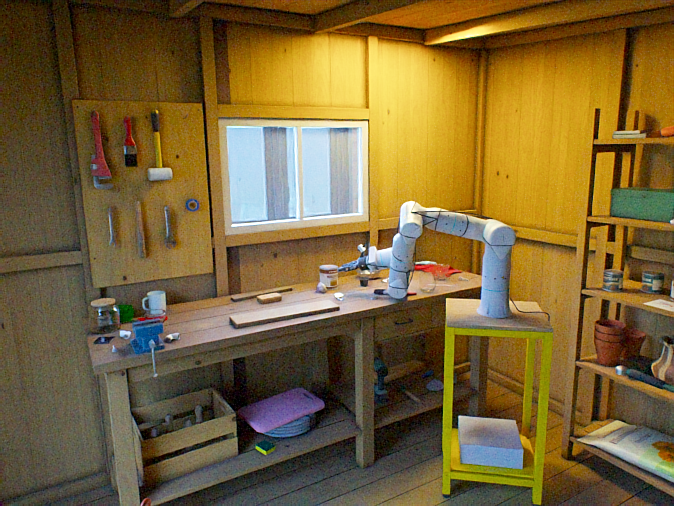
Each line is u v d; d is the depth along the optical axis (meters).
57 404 2.381
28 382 2.303
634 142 2.183
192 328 2.191
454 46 3.218
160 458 2.248
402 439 2.879
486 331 2.202
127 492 2.007
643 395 2.680
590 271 2.867
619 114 2.594
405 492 2.440
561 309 3.059
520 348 3.370
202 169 2.489
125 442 1.972
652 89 2.472
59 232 2.270
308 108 2.742
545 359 2.176
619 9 2.036
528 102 3.099
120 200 2.323
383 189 3.128
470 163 3.459
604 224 2.506
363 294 2.657
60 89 2.184
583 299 2.508
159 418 2.464
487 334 2.204
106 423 2.396
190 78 2.448
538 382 3.272
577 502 2.350
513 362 3.437
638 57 2.511
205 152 2.541
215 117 2.498
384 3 2.142
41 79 2.144
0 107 2.087
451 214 2.311
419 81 3.134
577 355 2.559
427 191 3.306
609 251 2.712
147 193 2.378
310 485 2.498
